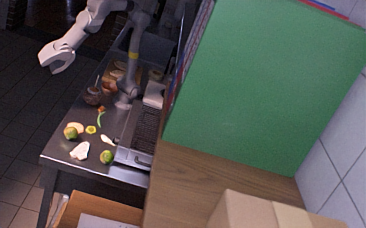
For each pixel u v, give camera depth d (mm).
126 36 2775
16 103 3037
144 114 1619
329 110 677
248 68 635
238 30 601
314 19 592
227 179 674
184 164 667
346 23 660
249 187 677
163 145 695
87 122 1562
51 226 1906
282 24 596
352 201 562
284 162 738
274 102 669
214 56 624
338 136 659
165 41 2918
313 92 659
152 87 1924
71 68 3902
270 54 622
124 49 2919
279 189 706
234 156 730
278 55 623
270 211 433
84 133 1490
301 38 608
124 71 2041
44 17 4865
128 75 1686
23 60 3688
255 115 683
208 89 656
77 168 1313
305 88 655
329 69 636
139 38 1575
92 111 1648
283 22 594
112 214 1152
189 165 670
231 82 649
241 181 684
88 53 4374
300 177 744
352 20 742
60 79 3625
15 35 4107
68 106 3271
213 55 623
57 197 2345
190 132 702
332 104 671
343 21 658
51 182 1357
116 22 4050
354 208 552
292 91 658
